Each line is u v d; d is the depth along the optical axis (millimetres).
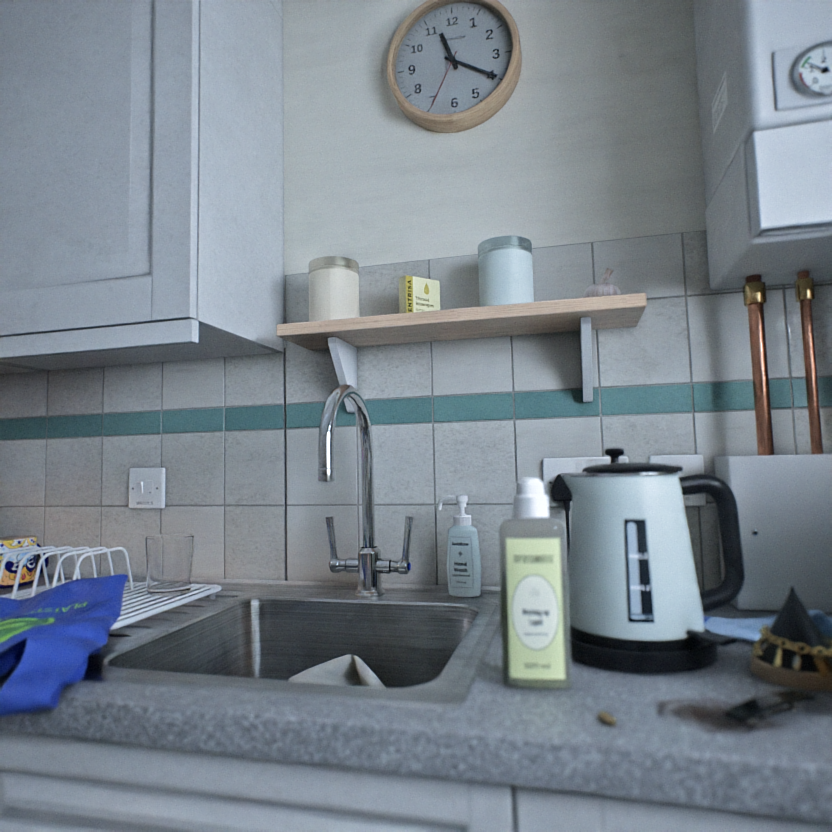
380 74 1241
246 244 1115
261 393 1249
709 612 900
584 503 724
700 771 470
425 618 994
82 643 691
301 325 1071
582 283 1100
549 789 497
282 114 1282
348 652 1019
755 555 906
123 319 971
